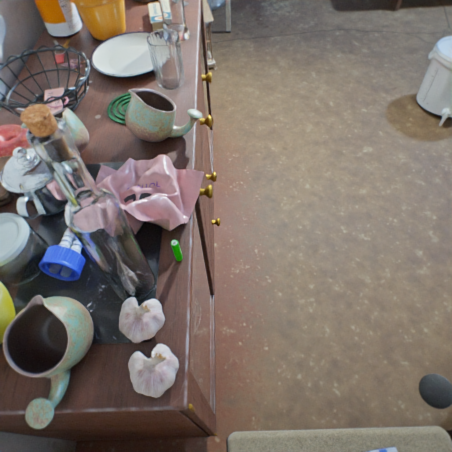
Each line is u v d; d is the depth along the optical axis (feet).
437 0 8.460
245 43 7.709
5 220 1.562
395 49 7.321
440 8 8.231
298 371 3.805
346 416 3.544
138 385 1.255
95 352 1.435
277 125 6.114
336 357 3.872
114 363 1.407
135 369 1.271
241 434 2.212
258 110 6.370
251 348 3.964
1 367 1.416
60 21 2.805
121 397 1.334
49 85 2.471
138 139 2.168
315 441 2.165
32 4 3.030
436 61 5.618
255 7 8.653
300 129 6.030
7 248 1.473
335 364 3.831
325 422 3.521
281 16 8.336
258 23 8.192
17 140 2.094
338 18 8.166
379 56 7.199
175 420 1.902
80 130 1.949
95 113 2.334
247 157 5.697
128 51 2.747
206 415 2.318
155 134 1.996
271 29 8.008
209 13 6.438
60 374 1.328
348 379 3.740
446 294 4.235
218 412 3.610
